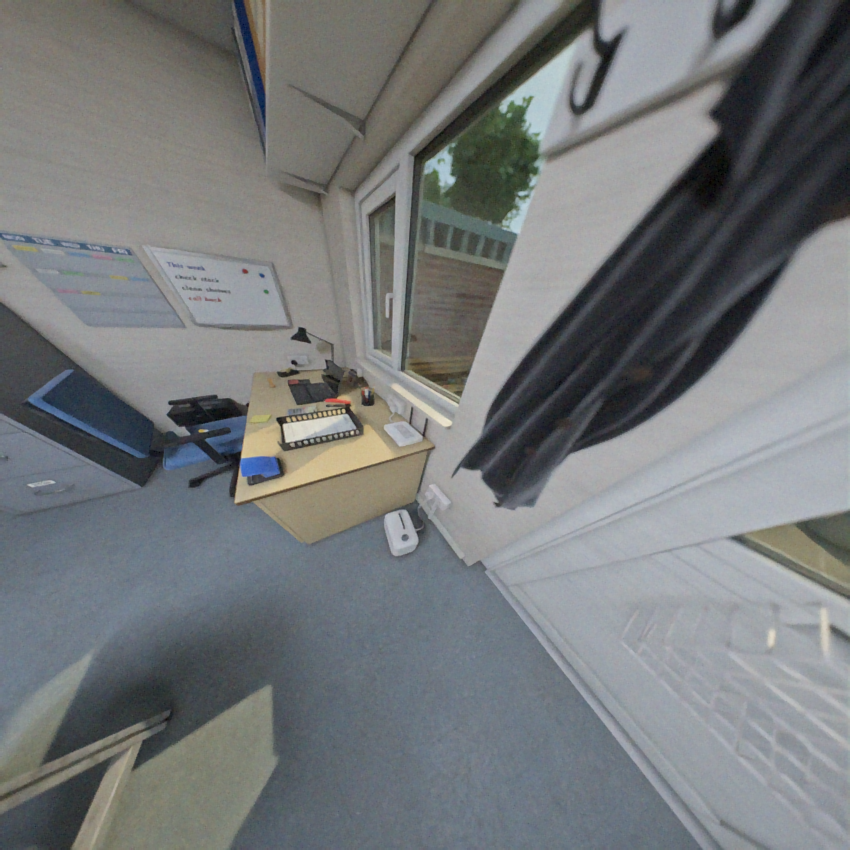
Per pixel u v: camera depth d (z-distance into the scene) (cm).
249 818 50.7
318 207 118.2
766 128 13.9
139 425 101.1
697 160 16.9
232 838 48.7
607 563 52.8
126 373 130.6
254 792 53.3
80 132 78.4
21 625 75.7
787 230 15.3
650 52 21.1
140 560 96.1
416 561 104.4
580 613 66.6
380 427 102.4
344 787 54.7
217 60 80.3
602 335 22.0
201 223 104.4
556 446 30.5
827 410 23.7
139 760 55.8
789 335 20.6
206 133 89.2
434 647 78.4
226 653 73.4
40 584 86.1
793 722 35.4
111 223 93.8
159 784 53.3
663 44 20.4
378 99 56.5
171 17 71.3
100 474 114.1
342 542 109.9
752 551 33.1
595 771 59.2
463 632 82.7
